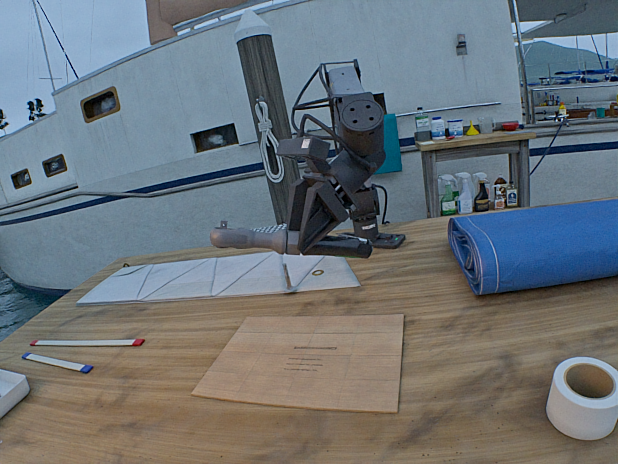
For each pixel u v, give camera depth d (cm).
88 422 44.3
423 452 32.5
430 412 37.3
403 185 287.1
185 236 343.8
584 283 52.0
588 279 50.0
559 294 51.4
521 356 41.5
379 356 48.3
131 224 350.8
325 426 38.8
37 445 40.1
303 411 41.8
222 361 54.2
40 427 43.7
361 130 44.7
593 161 245.9
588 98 570.2
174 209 334.5
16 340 73.4
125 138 315.4
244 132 294.2
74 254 385.5
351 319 58.7
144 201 337.4
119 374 55.2
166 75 285.6
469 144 201.2
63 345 67.4
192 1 465.2
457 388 39.7
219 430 40.8
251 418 42.0
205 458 36.8
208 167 311.7
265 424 40.7
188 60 277.6
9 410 47.7
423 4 230.4
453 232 72.1
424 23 236.0
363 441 35.7
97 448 39.4
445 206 224.7
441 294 60.5
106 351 63.1
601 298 46.9
